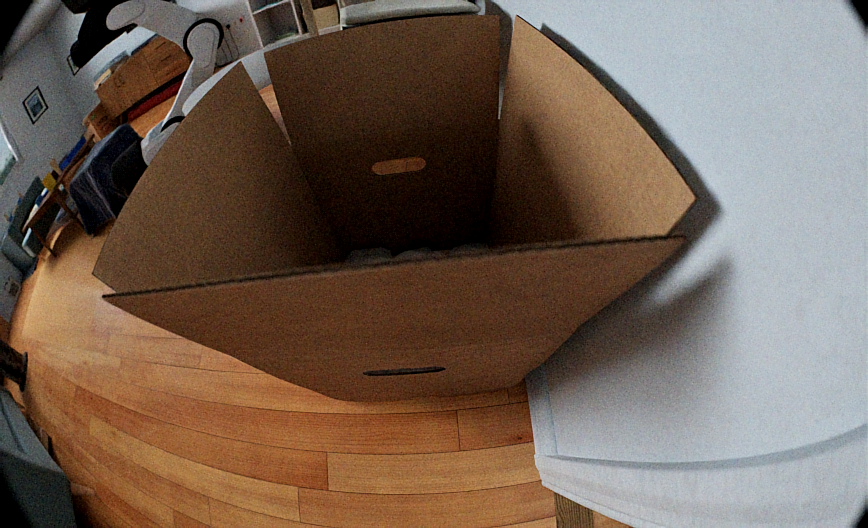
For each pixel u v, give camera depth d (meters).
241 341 0.201
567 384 0.383
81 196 0.755
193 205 0.231
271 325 0.164
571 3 0.215
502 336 0.242
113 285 0.133
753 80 0.071
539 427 0.475
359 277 0.115
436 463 0.494
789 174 0.067
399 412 0.549
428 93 0.402
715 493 0.086
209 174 0.254
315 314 0.151
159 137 0.651
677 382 0.163
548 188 0.300
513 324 0.211
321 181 0.513
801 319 0.066
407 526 0.427
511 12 0.394
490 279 0.129
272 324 0.162
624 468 0.193
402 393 0.473
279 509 0.431
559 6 0.240
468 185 0.563
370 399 0.524
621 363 0.245
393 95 0.399
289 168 0.435
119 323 0.659
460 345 0.256
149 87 1.717
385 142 0.461
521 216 0.403
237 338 0.192
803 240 0.065
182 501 0.399
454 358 0.293
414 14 0.387
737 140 0.096
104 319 0.668
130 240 0.153
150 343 0.625
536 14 0.305
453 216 0.635
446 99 0.411
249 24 1.895
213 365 0.599
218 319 0.149
